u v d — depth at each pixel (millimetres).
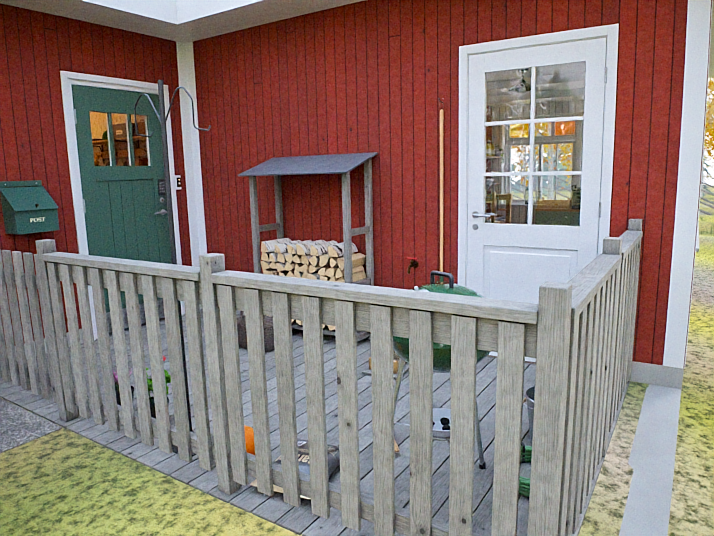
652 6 2863
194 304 2072
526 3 3220
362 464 2379
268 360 3775
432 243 3838
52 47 3865
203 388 2132
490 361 3647
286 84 4315
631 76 2979
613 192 3134
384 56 3801
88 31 4087
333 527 1949
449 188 3698
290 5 3883
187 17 4177
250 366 1955
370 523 1967
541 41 3204
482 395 3086
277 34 4283
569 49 3137
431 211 3801
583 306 1464
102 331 2474
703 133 2838
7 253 2956
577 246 3301
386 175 3952
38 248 2695
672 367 3109
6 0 3488
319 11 4033
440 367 1893
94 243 4291
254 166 4648
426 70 3646
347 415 1741
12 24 3615
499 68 3381
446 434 2034
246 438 2379
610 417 2420
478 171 3569
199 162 5014
